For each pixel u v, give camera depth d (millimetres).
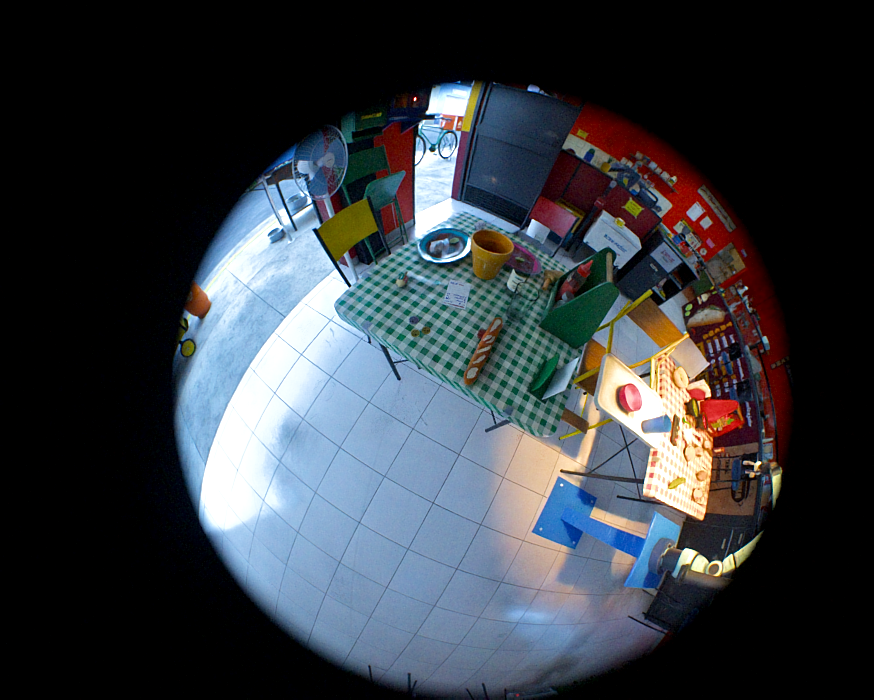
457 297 556
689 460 624
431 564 906
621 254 1686
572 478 1269
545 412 523
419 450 1082
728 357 1528
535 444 1271
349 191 712
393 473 1010
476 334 536
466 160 1381
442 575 898
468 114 817
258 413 845
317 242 1280
